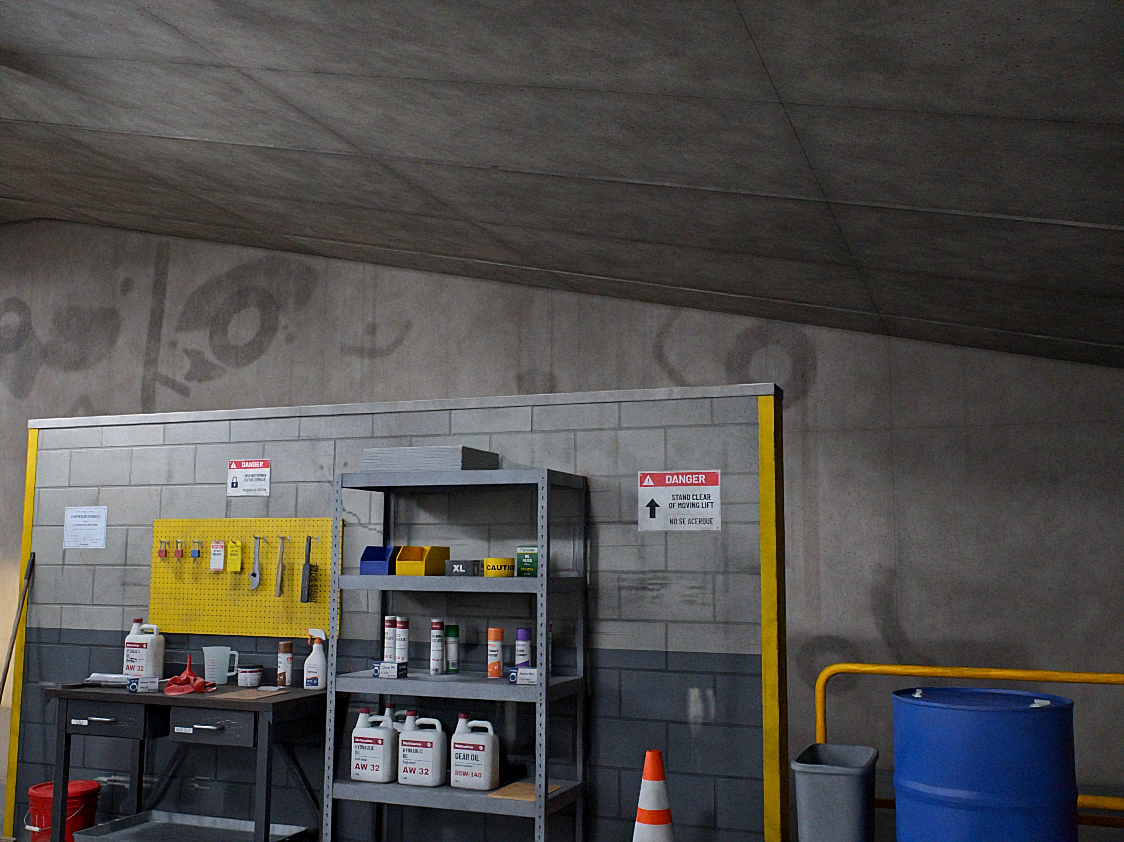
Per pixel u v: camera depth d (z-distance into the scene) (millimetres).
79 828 5265
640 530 4723
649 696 4630
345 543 5236
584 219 6556
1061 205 4560
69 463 5897
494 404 5028
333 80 4905
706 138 4644
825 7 3254
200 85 5418
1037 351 7686
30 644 5853
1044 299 6185
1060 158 4049
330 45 4461
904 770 3728
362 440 5267
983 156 4190
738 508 4585
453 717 4937
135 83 5625
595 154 5201
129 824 5252
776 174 4934
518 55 4144
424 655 5023
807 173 4830
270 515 5405
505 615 4903
